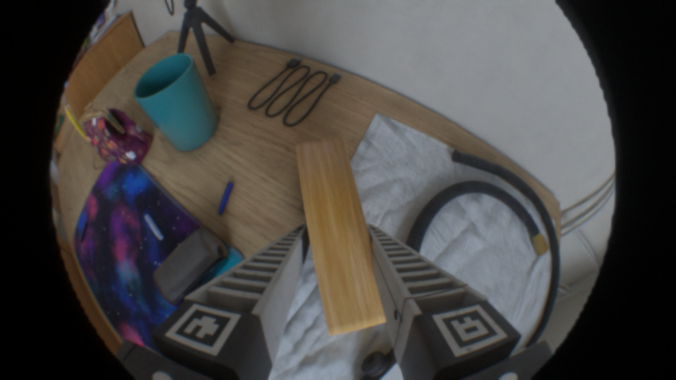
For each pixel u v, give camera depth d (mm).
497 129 274
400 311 65
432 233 216
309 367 145
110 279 141
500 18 149
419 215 211
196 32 238
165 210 196
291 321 165
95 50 295
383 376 126
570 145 190
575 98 138
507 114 243
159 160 224
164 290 130
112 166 208
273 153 244
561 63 126
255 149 244
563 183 243
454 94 276
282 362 145
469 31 188
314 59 353
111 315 117
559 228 231
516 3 117
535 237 205
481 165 249
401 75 300
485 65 211
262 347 51
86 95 365
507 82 208
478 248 210
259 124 261
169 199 202
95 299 115
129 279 151
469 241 214
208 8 323
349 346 158
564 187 246
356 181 236
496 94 233
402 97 310
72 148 209
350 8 242
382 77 321
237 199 215
